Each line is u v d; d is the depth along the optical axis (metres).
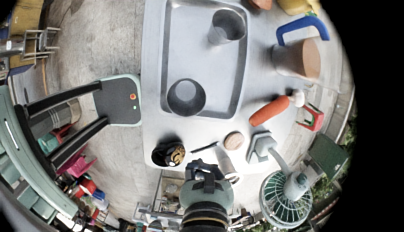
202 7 0.182
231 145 0.316
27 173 0.127
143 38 0.241
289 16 0.105
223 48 0.221
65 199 0.248
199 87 0.193
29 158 0.150
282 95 0.210
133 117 0.924
